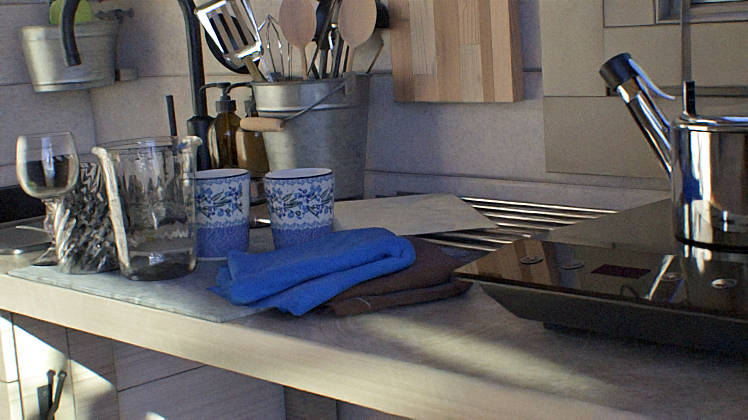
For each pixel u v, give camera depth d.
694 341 0.897
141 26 2.170
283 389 1.904
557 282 0.957
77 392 1.601
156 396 1.741
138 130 2.229
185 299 1.209
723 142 0.973
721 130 0.971
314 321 1.106
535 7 1.537
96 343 1.615
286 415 1.913
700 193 0.998
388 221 1.478
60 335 1.577
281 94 1.641
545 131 1.533
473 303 1.133
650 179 1.456
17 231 1.708
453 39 1.607
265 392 1.879
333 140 1.655
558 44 1.498
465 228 1.397
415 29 1.654
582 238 1.067
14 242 1.620
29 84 2.241
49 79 2.081
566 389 0.867
